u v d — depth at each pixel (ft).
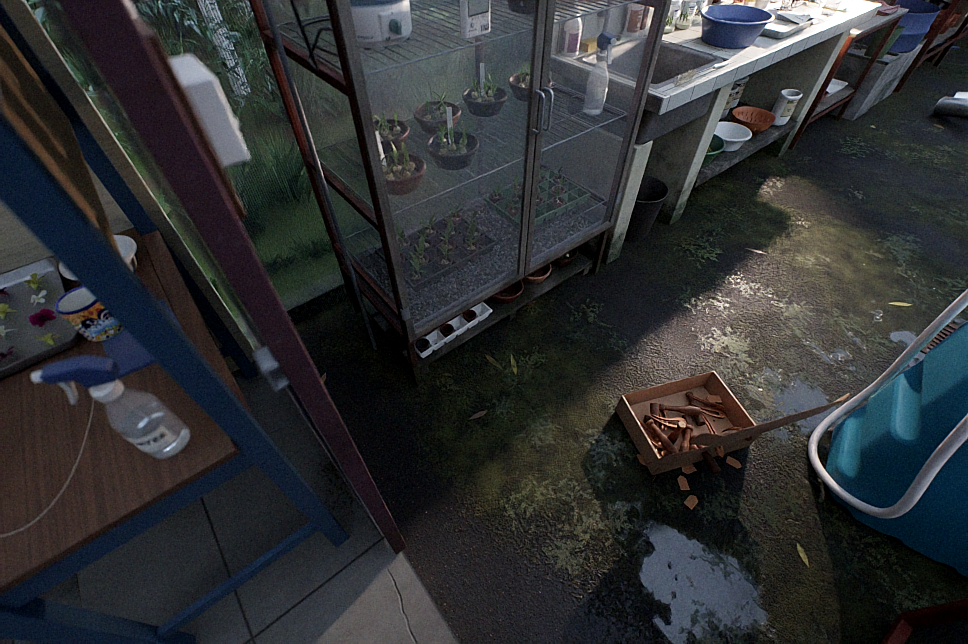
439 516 4.717
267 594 4.254
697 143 6.934
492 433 5.356
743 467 5.036
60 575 2.515
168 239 4.509
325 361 6.113
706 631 4.017
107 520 2.396
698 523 4.639
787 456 5.116
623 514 4.708
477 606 4.167
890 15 8.869
